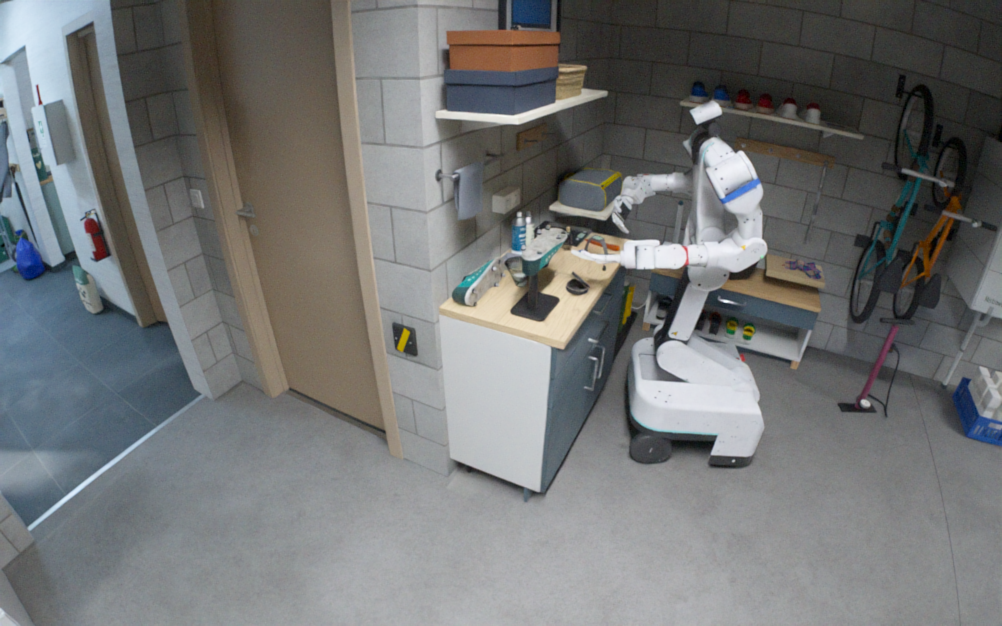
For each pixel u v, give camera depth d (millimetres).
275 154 1818
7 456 1964
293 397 2551
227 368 2541
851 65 2123
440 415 1934
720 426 1987
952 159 2053
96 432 2213
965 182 2063
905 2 1814
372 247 1670
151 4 1595
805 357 2868
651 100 2738
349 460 2191
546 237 1654
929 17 1783
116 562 1595
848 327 2785
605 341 2260
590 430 2378
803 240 2664
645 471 2147
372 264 1696
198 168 1940
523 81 1277
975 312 2312
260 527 1843
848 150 2340
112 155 2522
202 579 1604
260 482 2047
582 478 2122
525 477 1932
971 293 1912
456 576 1711
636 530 1879
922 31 1839
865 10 1946
